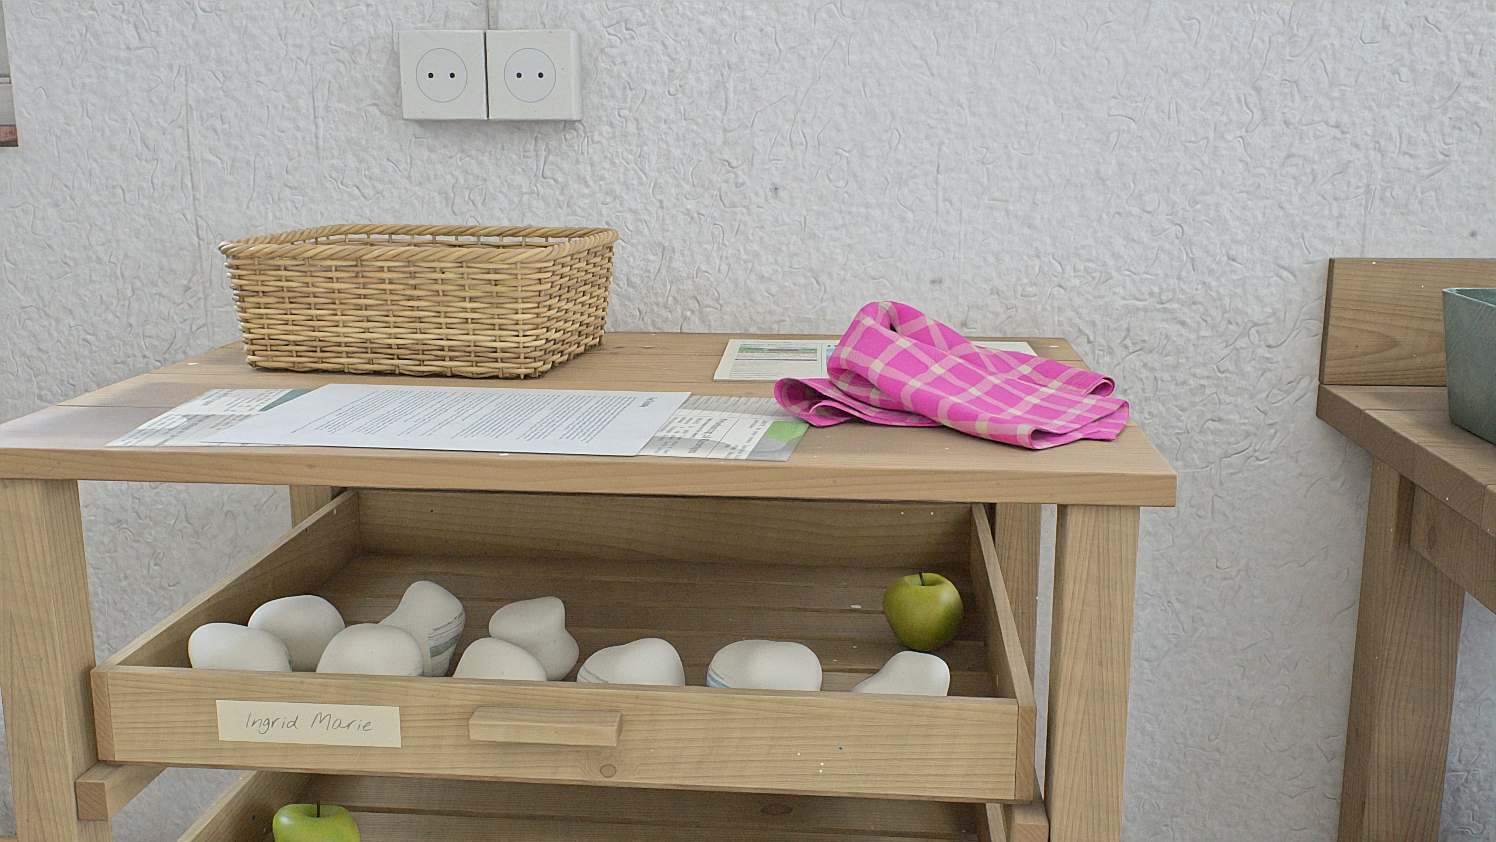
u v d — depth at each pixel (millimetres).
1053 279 1387
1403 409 1251
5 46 1546
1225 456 1406
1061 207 1371
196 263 1469
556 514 1452
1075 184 1366
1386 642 1333
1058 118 1354
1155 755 1479
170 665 1084
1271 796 1476
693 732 960
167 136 1444
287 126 1429
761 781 962
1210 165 1350
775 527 1432
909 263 1397
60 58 1438
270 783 1270
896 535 1421
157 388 1138
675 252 1417
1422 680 1338
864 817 1297
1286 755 1465
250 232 1456
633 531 1448
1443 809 1460
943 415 963
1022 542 1395
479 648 1037
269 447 937
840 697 946
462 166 1420
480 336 1157
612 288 1431
